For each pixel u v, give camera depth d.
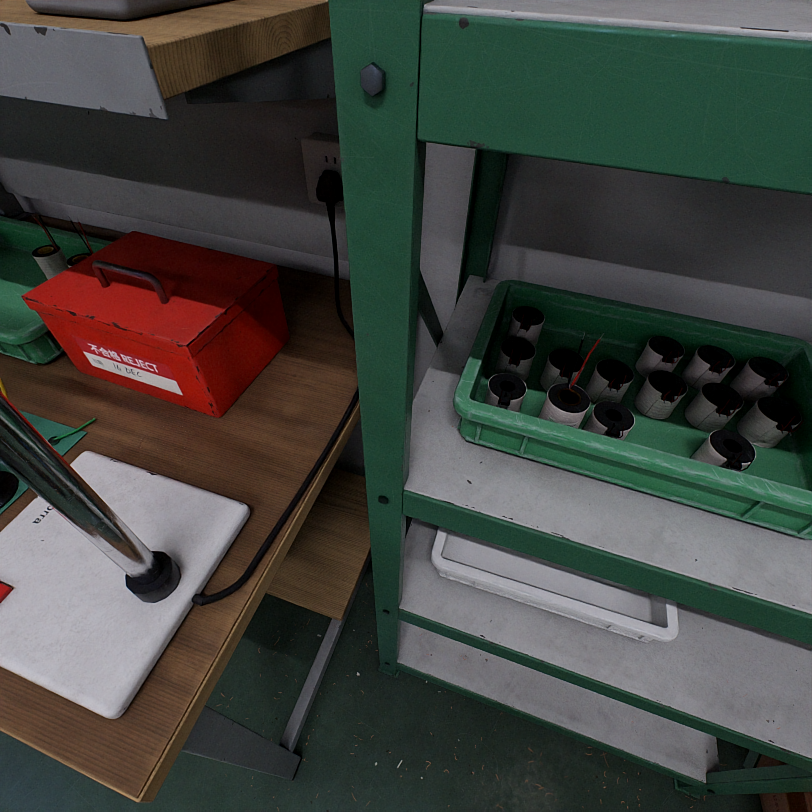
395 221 0.239
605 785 0.932
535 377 0.535
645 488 0.433
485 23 0.170
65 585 0.407
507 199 0.635
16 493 0.492
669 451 0.464
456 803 0.908
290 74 0.341
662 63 0.162
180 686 0.375
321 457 0.528
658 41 0.158
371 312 0.289
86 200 0.845
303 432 0.562
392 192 0.228
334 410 0.588
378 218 0.241
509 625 0.693
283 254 0.836
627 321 0.556
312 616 1.145
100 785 0.915
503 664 0.974
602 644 0.677
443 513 0.443
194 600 0.407
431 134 0.203
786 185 0.175
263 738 0.666
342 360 0.655
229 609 0.417
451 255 0.725
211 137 0.671
